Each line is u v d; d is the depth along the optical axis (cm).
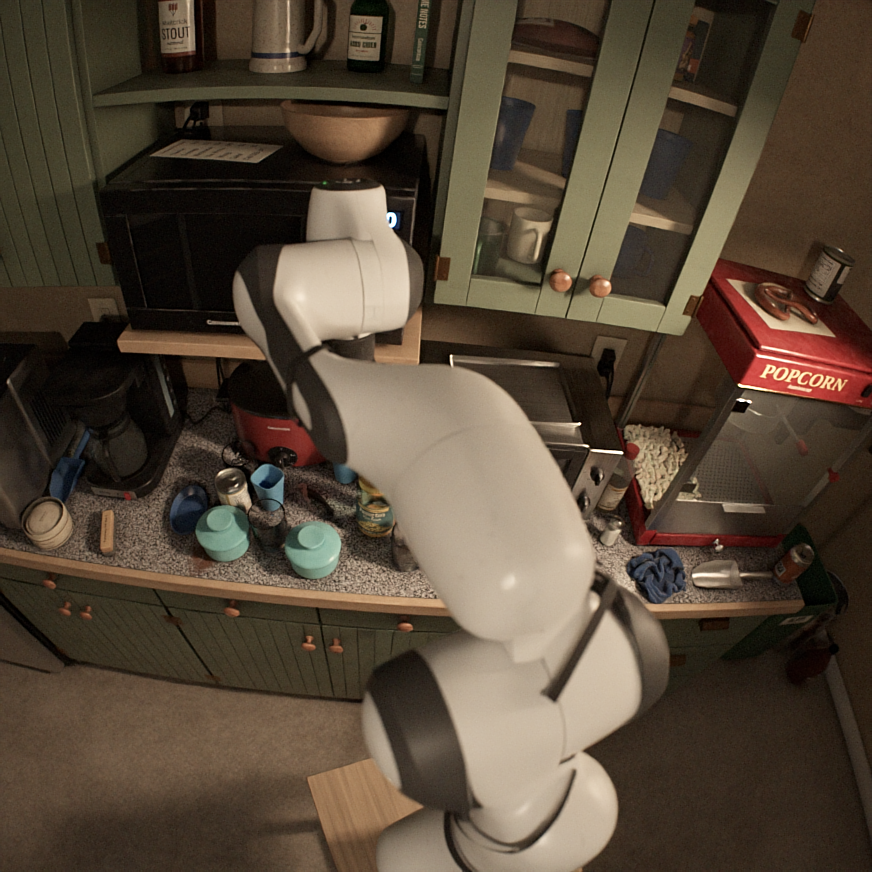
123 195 68.7
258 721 167.4
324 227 51.6
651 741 178.3
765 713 187.9
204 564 108.6
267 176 73.5
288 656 140.8
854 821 154.5
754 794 164.4
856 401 90.2
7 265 80.1
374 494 108.9
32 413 105.0
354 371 37.0
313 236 53.1
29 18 50.1
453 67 65.1
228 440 133.3
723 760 173.9
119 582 105.7
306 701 175.3
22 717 147.6
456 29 69.6
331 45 85.1
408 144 91.0
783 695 193.8
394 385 35.5
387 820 79.0
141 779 145.1
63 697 156.9
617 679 31.8
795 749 177.1
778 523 122.0
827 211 106.9
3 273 81.2
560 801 31.1
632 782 167.2
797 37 55.8
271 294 43.3
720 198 76.5
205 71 74.5
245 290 44.6
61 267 82.0
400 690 29.8
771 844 150.5
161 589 113.9
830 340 90.2
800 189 103.8
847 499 193.3
